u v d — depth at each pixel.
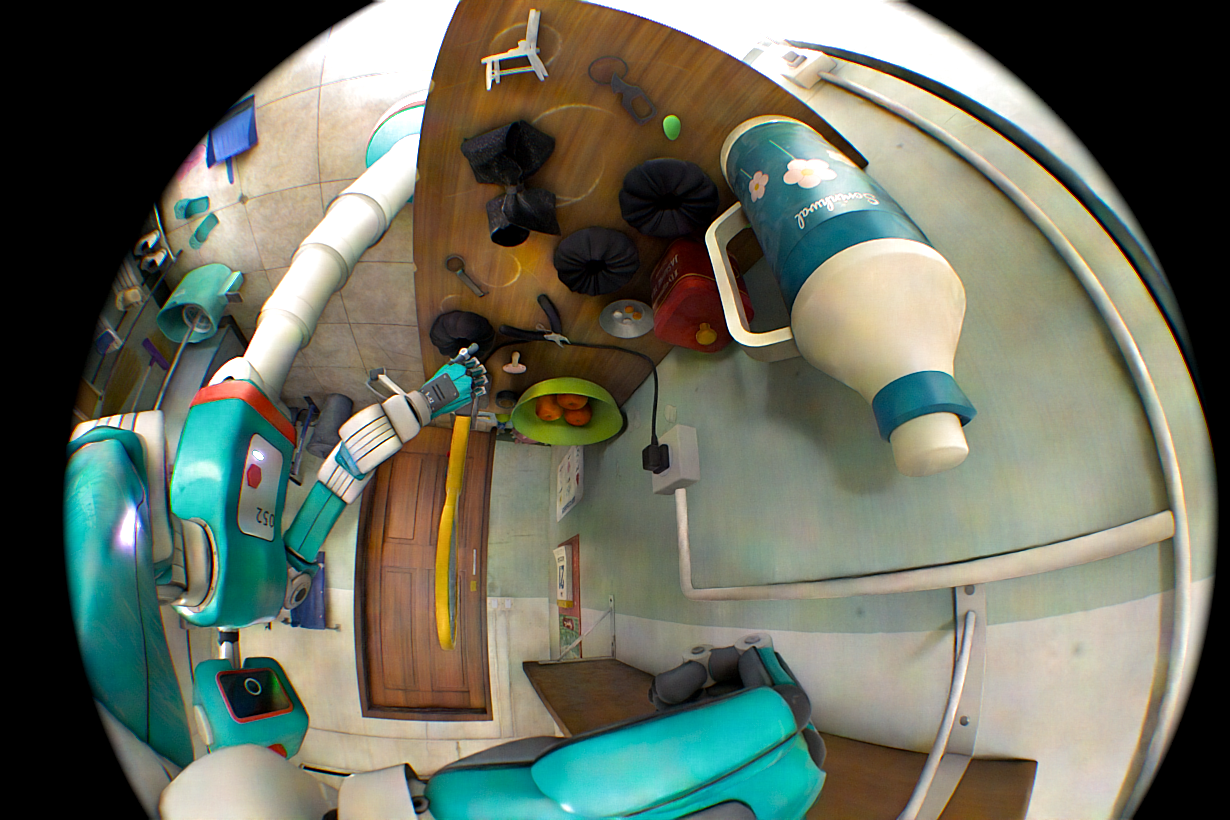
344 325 1.085
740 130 0.175
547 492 2.454
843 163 0.125
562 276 0.362
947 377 0.120
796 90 0.216
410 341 1.340
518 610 2.185
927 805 0.102
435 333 0.422
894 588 0.210
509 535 2.266
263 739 0.157
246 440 0.218
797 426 0.326
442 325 0.412
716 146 0.206
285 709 0.211
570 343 0.531
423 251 0.298
